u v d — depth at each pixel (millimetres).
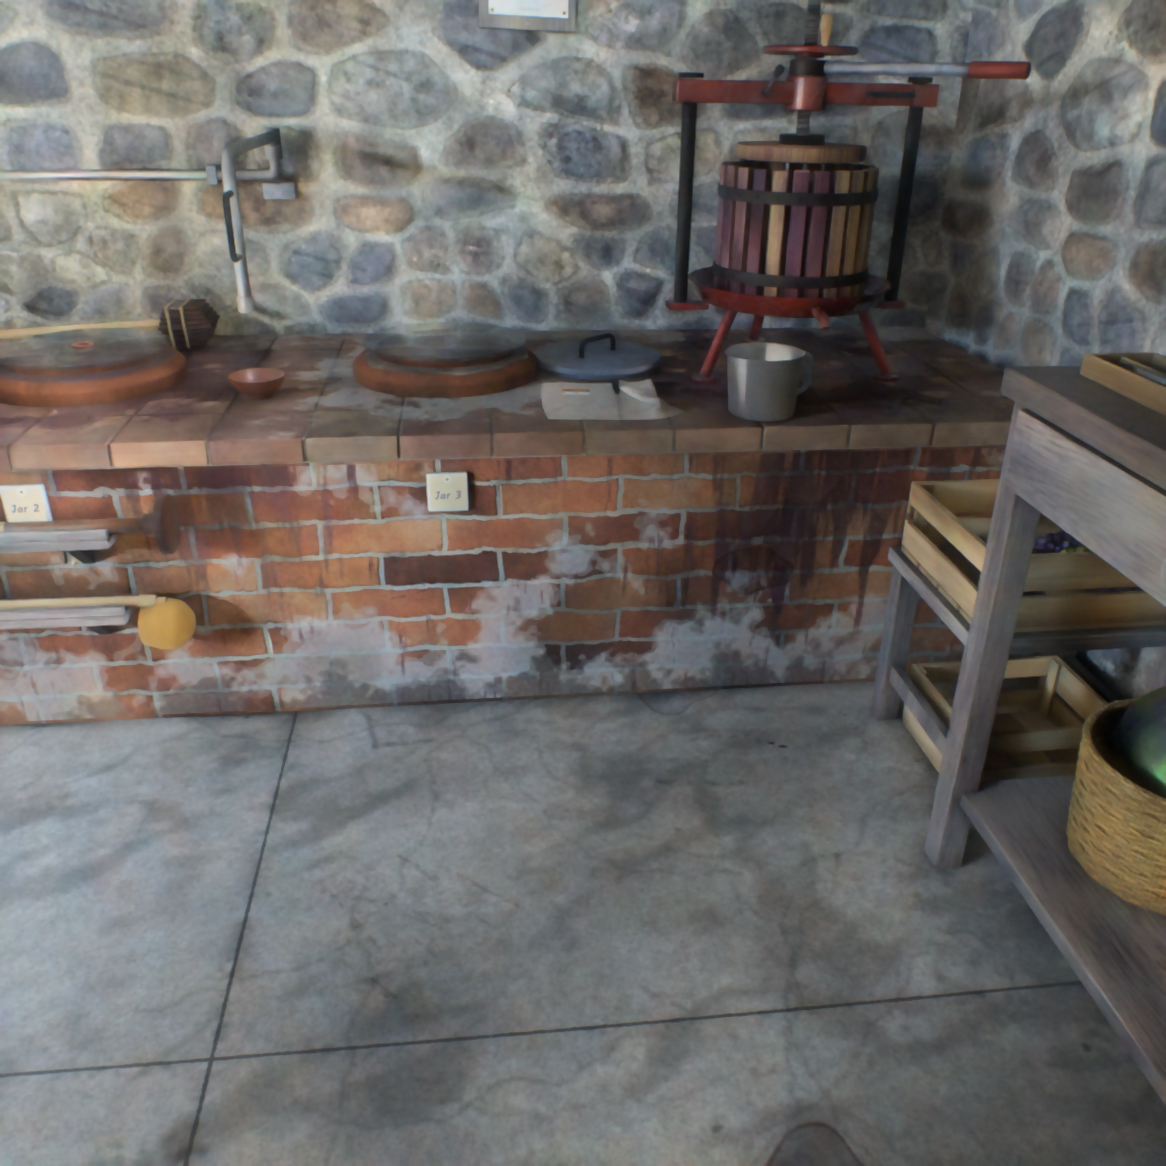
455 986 1561
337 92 2493
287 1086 1400
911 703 2071
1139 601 1773
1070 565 1723
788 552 2195
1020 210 2423
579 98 2563
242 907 1702
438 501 2039
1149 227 1966
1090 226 2155
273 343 2653
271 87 2468
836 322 2903
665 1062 1444
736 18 2534
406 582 2122
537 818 1919
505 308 2783
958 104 2669
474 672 2237
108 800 1946
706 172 2685
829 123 2671
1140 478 1183
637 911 1707
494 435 1993
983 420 2113
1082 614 1771
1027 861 1584
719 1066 1439
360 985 1559
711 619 2247
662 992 1556
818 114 2655
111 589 2053
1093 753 1504
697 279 2447
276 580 2086
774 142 2308
